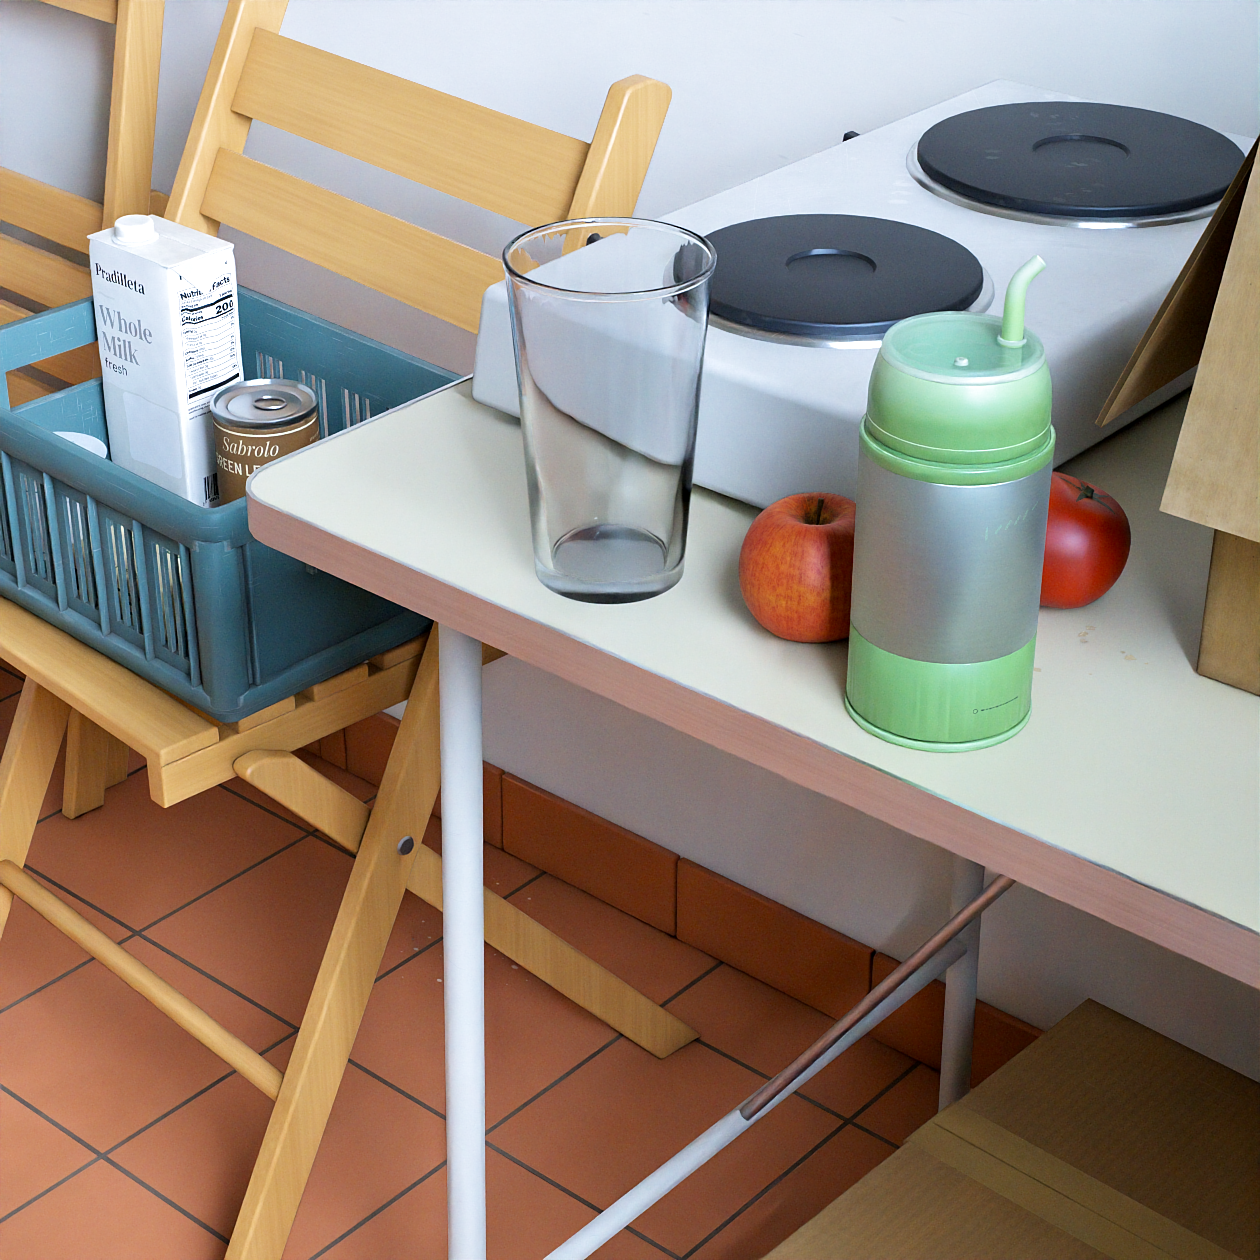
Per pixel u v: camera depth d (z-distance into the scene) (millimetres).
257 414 1709
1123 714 1047
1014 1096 1530
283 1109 1704
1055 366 1191
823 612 1073
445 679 1266
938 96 1663
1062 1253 1413
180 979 2105
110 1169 1902
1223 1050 1808
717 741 1063
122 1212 1861
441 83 1966
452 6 1927
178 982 2101
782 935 2060
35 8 2272
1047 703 1054
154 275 1720
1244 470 966
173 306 1722
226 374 1778
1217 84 1526
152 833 2293
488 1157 1914
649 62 1817
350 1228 1847
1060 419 1211
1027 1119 1512
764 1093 1617
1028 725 1039
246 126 1868
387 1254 1824
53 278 2220
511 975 2110
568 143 1625
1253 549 1032
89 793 2311
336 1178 1894
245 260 2208
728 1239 1837
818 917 2037
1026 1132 1501
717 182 1817
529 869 2244
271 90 1822
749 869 2070
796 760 1036
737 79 1770
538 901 2202
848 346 1189
